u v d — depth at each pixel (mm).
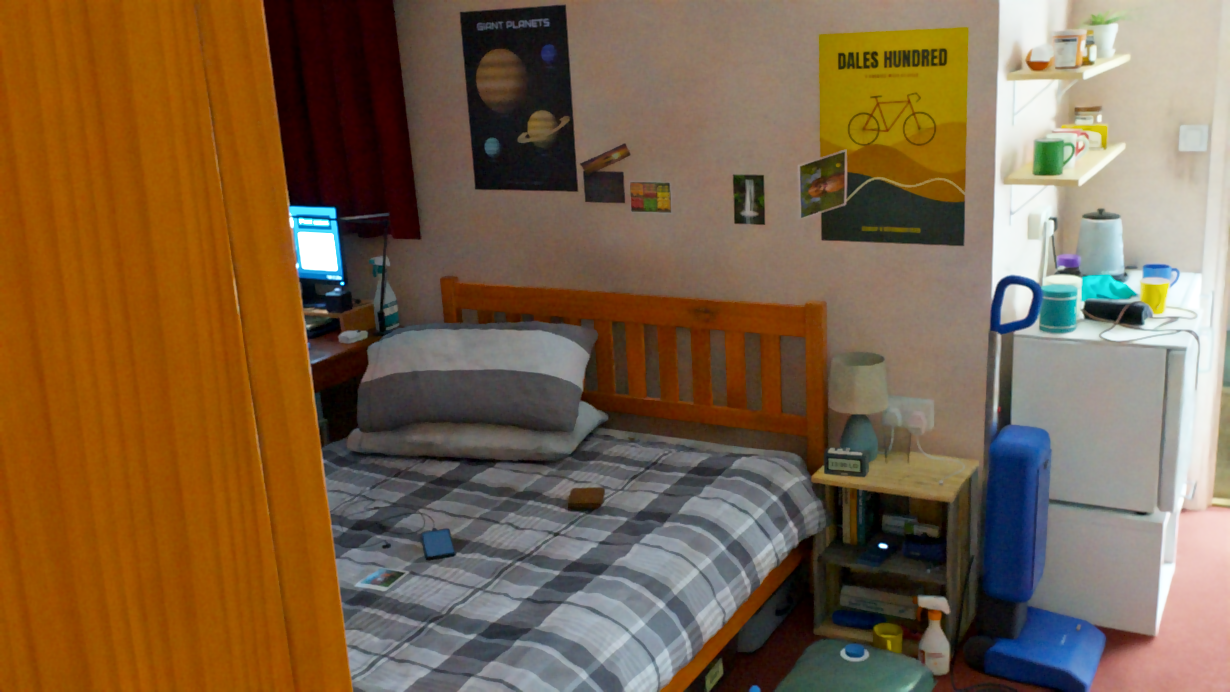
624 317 3888
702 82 3619
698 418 3848
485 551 2978
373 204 4323
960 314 3405
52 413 257
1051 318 3378
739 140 3608
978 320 3383
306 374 322
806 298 3632
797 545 3529
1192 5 3840
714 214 3714
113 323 269
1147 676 3227
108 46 261
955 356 3444
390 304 4353
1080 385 3356
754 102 3552
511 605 2713
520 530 3112
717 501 3166
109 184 265
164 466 284
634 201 3844
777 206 3601
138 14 267
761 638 3451
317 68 4260
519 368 3528
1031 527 3163
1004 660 3234
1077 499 3444
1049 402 3412
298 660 329
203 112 285
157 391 281
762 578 3051
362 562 2972
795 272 3628
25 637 256
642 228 3857
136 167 270
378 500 3351
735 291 3747
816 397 3606
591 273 4001
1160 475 3322
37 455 255
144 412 278
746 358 3789
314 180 4467
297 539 325
